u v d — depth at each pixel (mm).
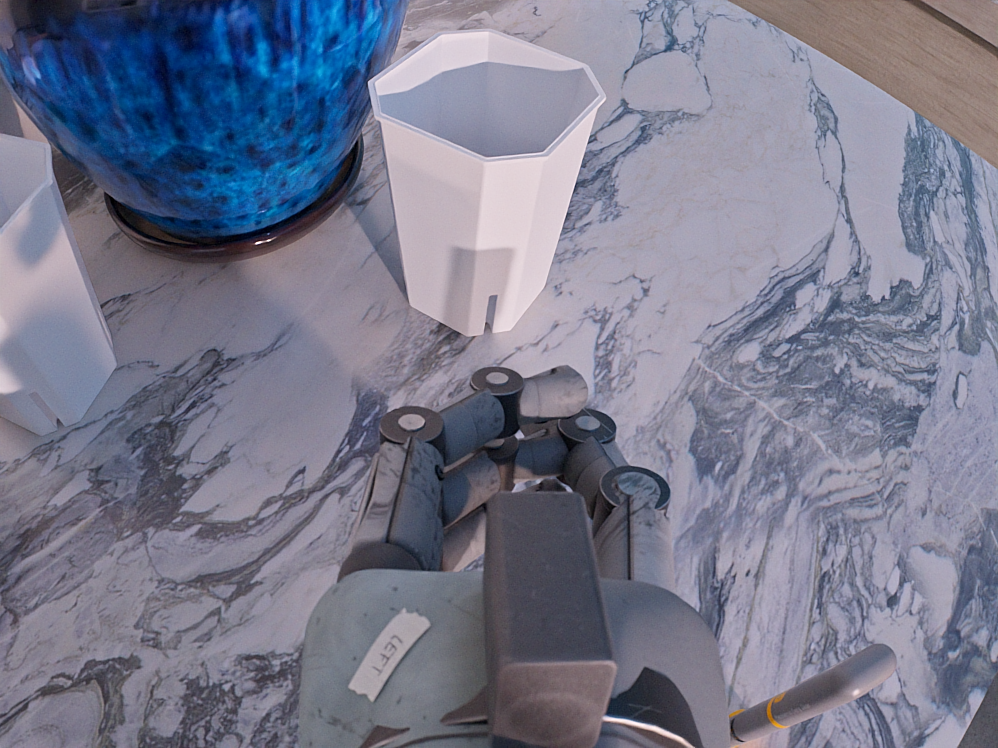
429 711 100
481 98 408
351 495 375
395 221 394
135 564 342
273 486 374
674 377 433
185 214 397
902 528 384
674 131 571
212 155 343
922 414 431
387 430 163
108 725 294
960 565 372
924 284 498
